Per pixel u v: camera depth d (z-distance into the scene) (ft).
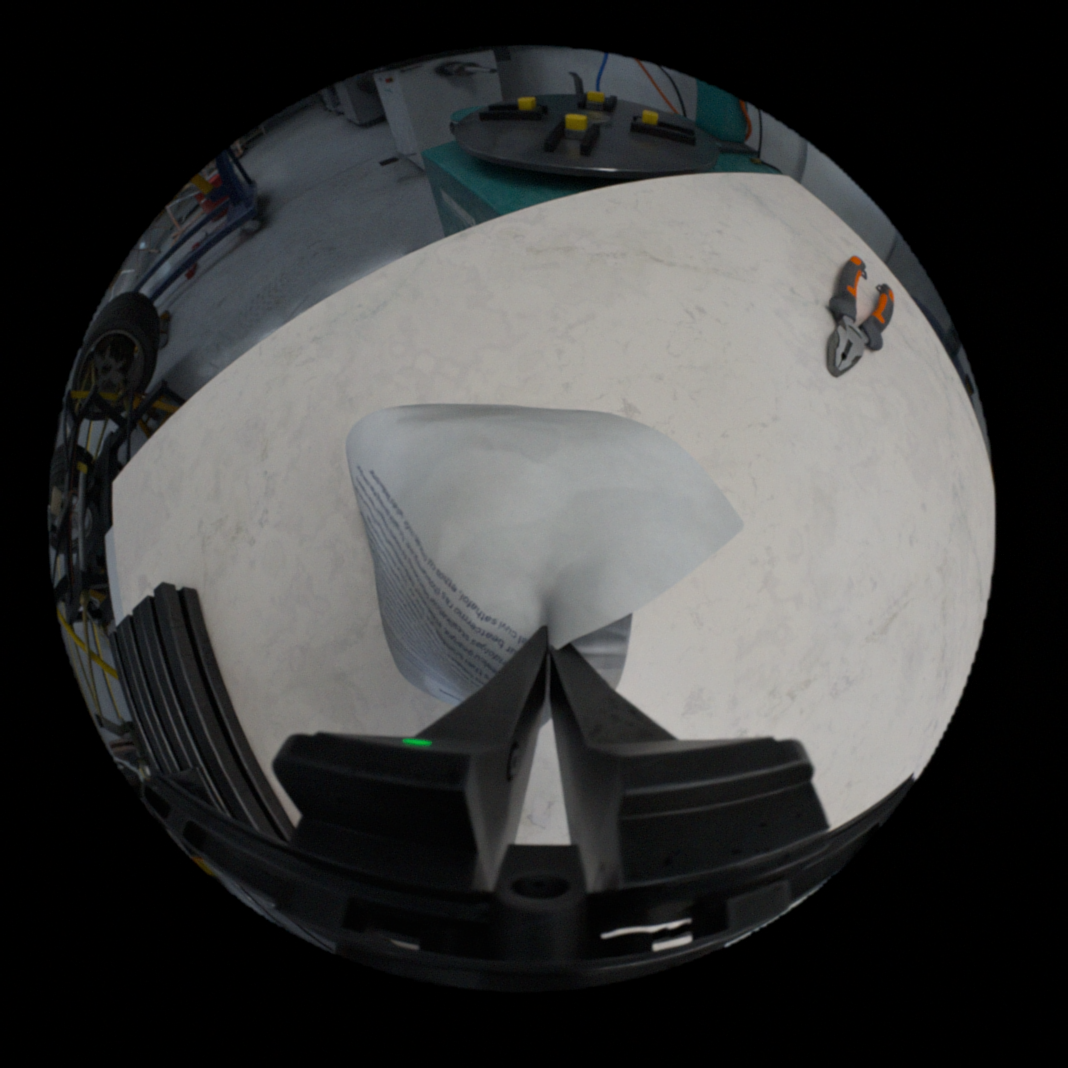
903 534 0.721
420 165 5.066
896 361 0.835
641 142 1.812
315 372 0.943
